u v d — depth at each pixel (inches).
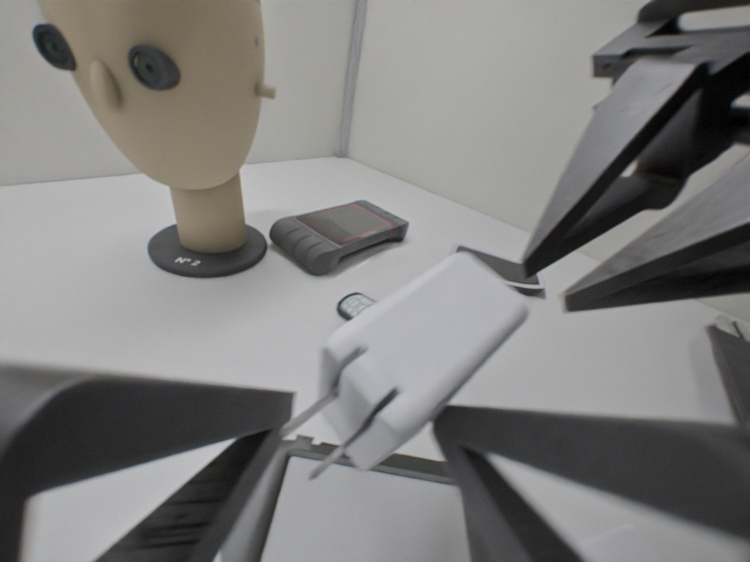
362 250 19.33
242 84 10.56
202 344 11.24
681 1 4.48
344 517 7.19
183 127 9.85
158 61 8.13
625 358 15.20
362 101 34.02
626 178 4.60
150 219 17.70
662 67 3.64
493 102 26.00
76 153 19.52
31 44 16.10
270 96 11.56
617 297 3.47
